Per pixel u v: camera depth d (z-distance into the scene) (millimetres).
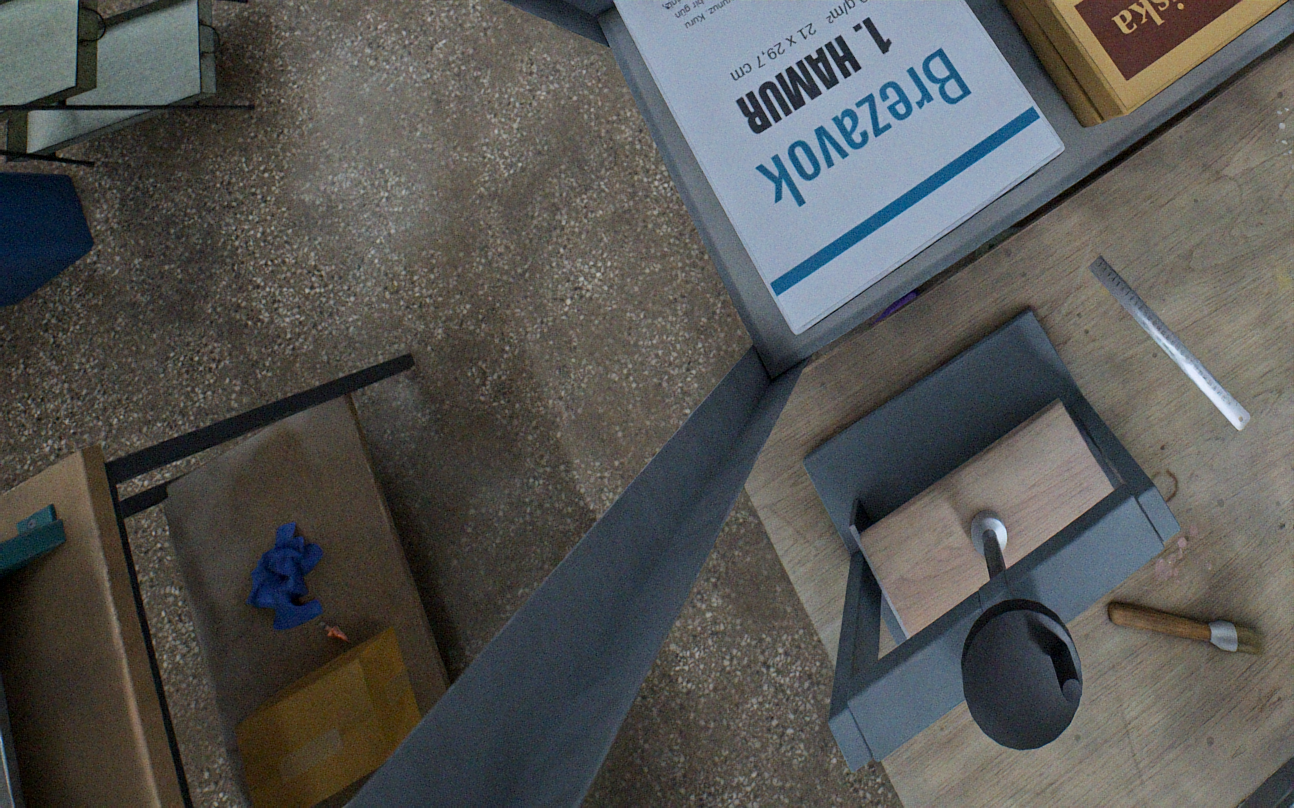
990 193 392
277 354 1673
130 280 1719
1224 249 949
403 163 1829
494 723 162
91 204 1777
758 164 395
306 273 1736
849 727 545
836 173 394
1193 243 952
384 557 1364
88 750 832
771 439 870
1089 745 769
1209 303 927
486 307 1721
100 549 906
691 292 1743
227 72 1899
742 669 1488
